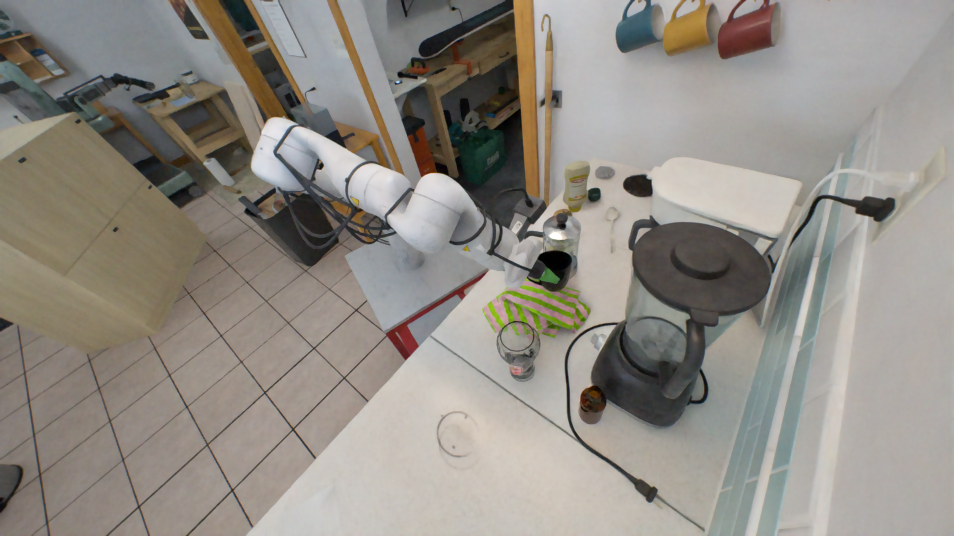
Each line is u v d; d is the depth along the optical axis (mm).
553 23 1011
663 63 904
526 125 1307
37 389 2047
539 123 1284
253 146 3487
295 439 1606
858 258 476
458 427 668
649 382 543
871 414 312
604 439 616
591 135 1181
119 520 1484
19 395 2036
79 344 2112
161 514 1474
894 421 283
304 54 1994
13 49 2825
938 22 602
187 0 2497
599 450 605
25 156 1750
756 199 606
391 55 2497
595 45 979
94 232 1976
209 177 3650
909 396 280
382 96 1876
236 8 2848
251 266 2526
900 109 604
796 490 346
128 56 3338
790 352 517
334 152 486
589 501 558
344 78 1911
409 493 605
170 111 3022
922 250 355
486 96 3488
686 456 580
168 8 2880
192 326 2204
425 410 701
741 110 866
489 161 2706
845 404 356
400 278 1144
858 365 367
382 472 634
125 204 2215
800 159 858
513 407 678
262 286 2361
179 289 2459
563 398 675
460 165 3041
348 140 2078
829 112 767
